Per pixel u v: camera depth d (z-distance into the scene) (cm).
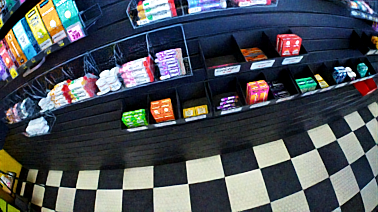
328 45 69.6
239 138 123.7
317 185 97.3
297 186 102.9
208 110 81.7
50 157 125.2
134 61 60.8
